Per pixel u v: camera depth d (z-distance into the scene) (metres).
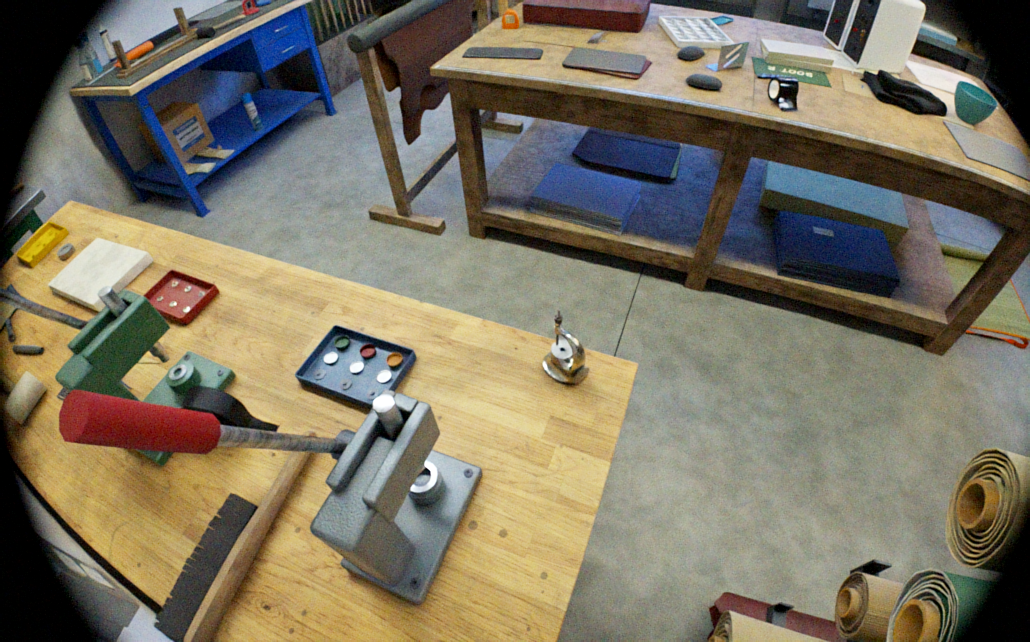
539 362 0.795
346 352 0.813
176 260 0.994
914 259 2.001
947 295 1.852
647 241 2.093
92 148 2.413
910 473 1.536
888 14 1.577
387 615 0.551
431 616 0.550
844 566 1.354
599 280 2.193
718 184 1.723
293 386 0.772
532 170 2.486
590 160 2.500
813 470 1.568
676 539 1.441
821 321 2.004
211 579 0.541
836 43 1.915
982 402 1.702
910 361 1.851
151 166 2.728
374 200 2.649
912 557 1.349
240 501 0.612
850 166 1.485
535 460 0.681
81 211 1.156
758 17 4.095
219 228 2.535
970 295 1.627
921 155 1.321
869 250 1.897
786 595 1.314
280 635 0.532
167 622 0.505
